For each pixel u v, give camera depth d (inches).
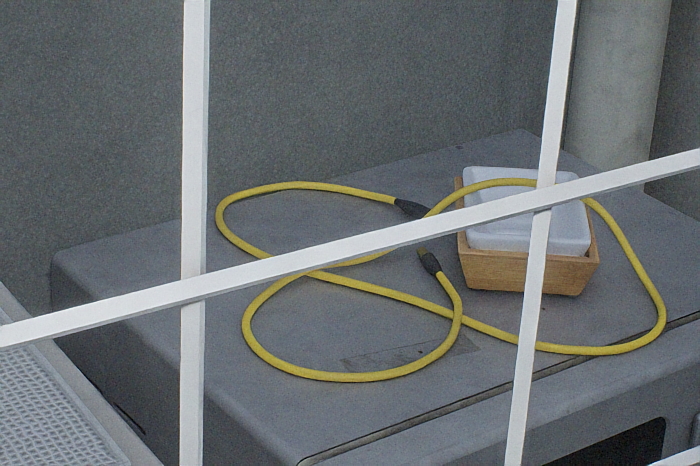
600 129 56.10
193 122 8.28
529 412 41.34
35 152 49.41
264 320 44.53
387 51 55.31
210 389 41.57
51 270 47.52
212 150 52.98
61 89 49.02
